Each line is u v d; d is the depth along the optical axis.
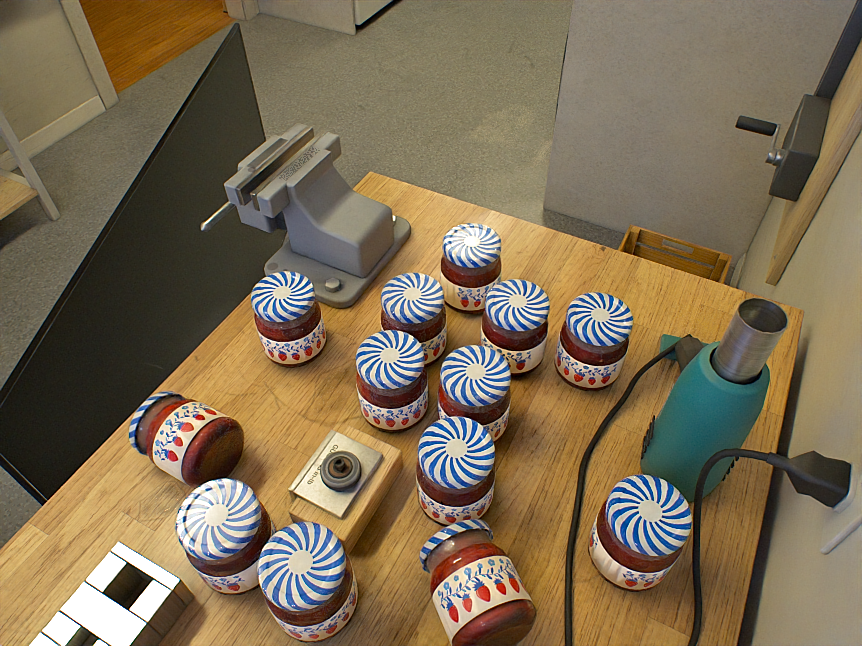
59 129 2.602
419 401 0.628
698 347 0.660
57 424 1.016
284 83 2.902
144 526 0.595
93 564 0.571
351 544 0.570
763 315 0.479
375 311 0.769
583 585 0.557
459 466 0.533
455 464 0.534
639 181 2.050
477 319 0.759
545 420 0.667
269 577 0.474
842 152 0.969
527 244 0.845
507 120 2.686
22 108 2.451
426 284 0.672
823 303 0.763
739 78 1.700
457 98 2.804
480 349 0.613
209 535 0.496
